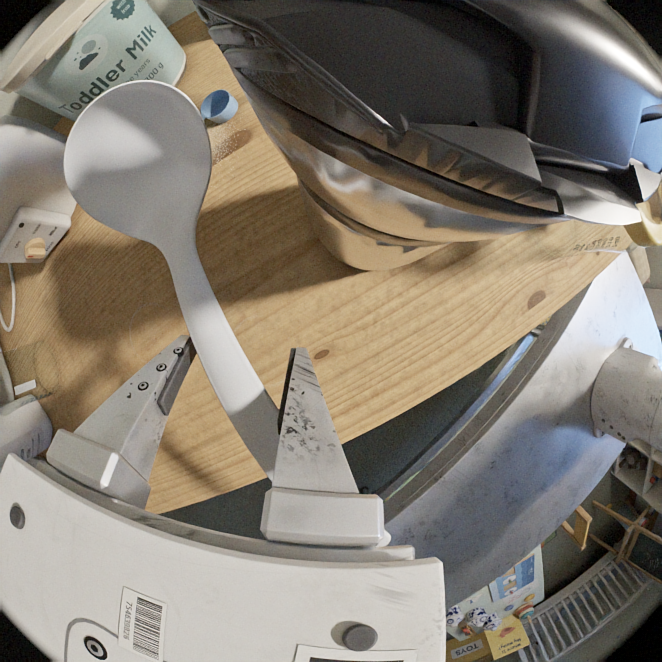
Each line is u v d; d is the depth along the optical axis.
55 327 0.224
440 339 0.212
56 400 0.237
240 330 0.216
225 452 0.232
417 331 0.212
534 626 0.964
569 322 0.327
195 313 0.096
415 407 1.114
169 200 0.115
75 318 0.221
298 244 0.206
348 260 0.144
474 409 0.965
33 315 0.224
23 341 0.230
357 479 1.170
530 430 0.351
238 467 0.234
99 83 0.111
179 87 0.186
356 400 0.221
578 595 0.916
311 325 0.214
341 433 0.225
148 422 0.075
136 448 0.068
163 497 0.245
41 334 0.226
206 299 0.097
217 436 0.230
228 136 0.195
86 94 0.112
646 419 0.214
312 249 0.206
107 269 0.213
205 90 0.187
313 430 0.076
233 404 0.095
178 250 0.102
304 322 0.214
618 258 0.306
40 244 0.171
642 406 0.228
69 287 0.217
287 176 0.199
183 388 0.225
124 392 0.077
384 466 1.156
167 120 0.095
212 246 0.208
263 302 0.213
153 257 0.211
